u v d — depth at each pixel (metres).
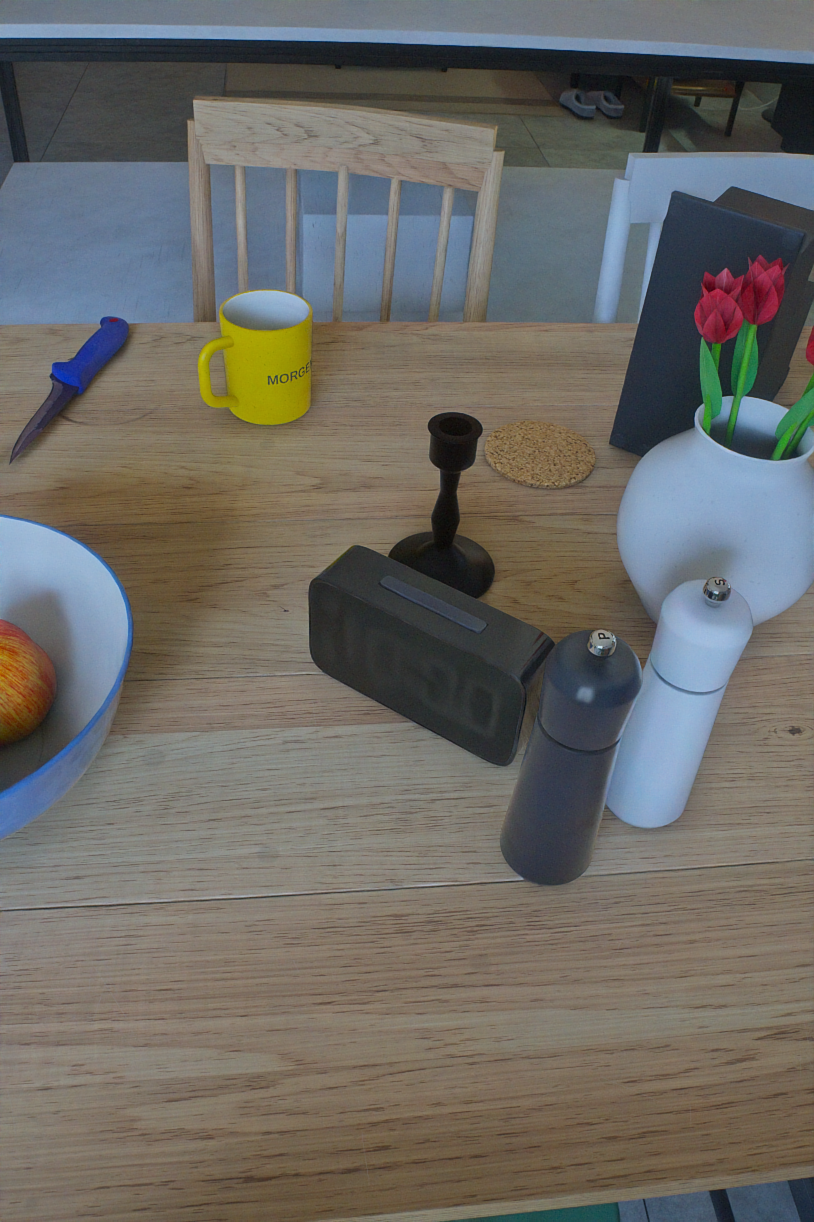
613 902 0.566
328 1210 0.442
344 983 0.522
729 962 0.542
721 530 0.631
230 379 0.878
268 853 0.577
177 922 0.542
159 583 0.739
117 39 1.480
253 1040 0.497
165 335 1.010
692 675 0.514
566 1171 0.459
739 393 0.662
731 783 0.633
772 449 0.710
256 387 0.868
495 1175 0.456
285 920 0.546
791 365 1.041
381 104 3.993
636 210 1.154
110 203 2.546
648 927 0.555
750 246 0.734
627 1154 0.466
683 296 0.786
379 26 1.519
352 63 1.543
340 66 4.325
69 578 0.628
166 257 2.325
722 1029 0.514
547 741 0.499
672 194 0.744
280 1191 0.446
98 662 0.618
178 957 0.527
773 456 0.616
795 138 3.696
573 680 0.465
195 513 0.801
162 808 0.595
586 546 0.799
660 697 0.536
